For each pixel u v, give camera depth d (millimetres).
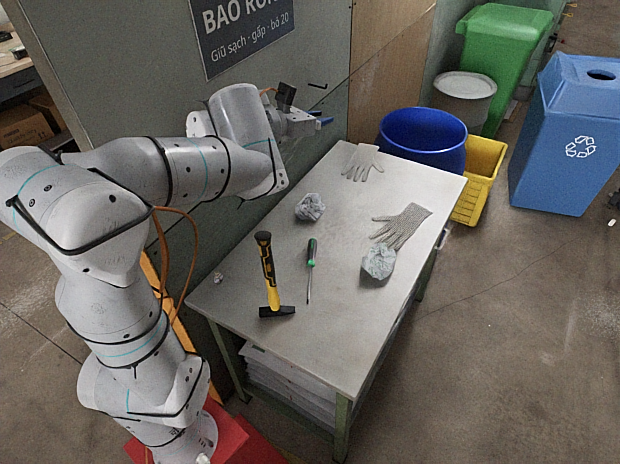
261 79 1135
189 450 873
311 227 1369
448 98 2495
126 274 443
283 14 1111
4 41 2725
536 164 2315
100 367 664
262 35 1065
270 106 879
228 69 1004
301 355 1036
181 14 825
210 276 1229
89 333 478
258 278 1218
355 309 1131
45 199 385
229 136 730
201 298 1171
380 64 1886
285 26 1138
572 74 2073
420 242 1307
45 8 609
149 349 542
